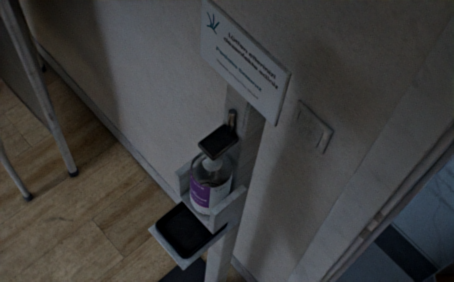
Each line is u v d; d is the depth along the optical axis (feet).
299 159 3.620
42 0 6.044
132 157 7.065
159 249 6.557
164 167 6.306
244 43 2.262
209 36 2.460
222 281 5.775
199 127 4.679
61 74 7.413
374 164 2.893
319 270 4.396
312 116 3.130
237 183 3.443
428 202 7.050
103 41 5.274
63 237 6.548
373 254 6.698
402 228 6.871
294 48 2.905
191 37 3.766
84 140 7.128
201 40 2.544
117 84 5.769
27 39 5.771
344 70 2.691
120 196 6.821
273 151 3.850
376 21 2.325
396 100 2.529
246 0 2.982
